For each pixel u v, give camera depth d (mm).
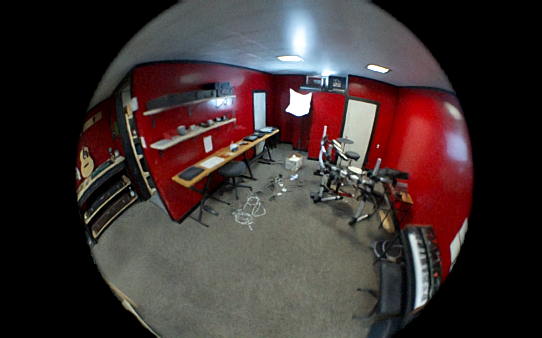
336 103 2743
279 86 3746
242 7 421
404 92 1820
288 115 4087
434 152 1095
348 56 1218
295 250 1573
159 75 1054
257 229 1827
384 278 793
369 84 2284
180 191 1756
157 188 1523
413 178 1557
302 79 3443
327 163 1907
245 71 2429
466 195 448
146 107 1064
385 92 2219
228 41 955
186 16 363
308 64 2025
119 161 1570
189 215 1921
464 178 512
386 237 1617
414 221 1326
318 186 2646
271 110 3984
